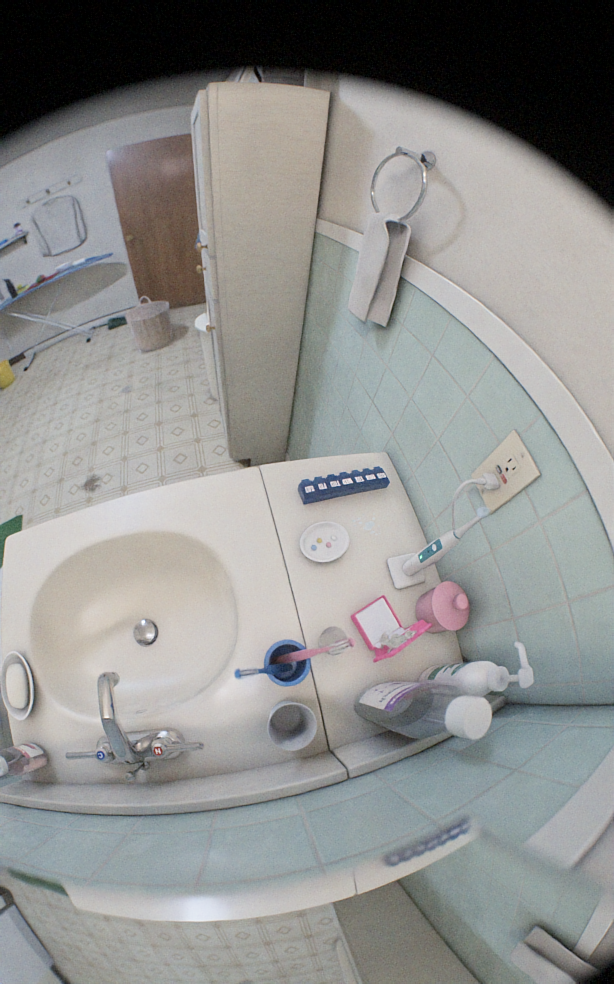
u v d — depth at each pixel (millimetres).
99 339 2003
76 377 1819
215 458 1542
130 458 1546
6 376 1781
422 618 467
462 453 373
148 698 544
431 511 499
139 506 542
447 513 454
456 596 405
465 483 315
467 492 389
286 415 1208
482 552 387
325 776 333
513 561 323
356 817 234
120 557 582
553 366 158
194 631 614
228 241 432
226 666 486
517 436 253
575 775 117
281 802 314
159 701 524
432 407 402
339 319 558
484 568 389
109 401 1700
